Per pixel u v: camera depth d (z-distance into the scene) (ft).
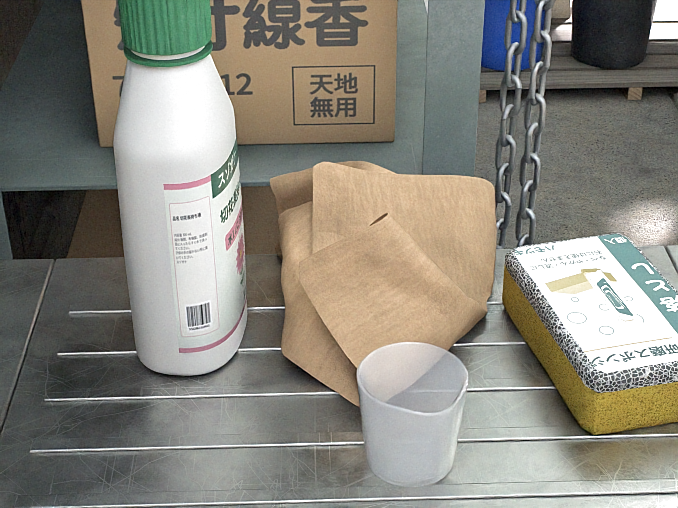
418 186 2.063
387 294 1.791
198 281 1.745
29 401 1.797
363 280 1.792
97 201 3.407
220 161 1.696
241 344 1.908
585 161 8.030
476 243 2.031
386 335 1.776
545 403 1.787
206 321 1.788
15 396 1.807
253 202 3.398
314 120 2.484
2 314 1.990
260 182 2.379
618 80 8.794
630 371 1.672
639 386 1.682
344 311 1.784
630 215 7.419
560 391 1.784
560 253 1.937
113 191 3.456
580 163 8.006
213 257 1.742
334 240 1.963
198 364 1.825
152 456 1.692
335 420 1.756
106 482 1.647
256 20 2.363
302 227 1.965
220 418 1.761
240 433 1.733
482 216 2.072
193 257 1.722
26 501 1.609
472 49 2.236
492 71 8.985
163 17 1.584
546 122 8.538
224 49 2.394
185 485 1.641
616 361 1.690
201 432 1.735
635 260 1.916
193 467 1.672
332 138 2.508
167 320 1.780
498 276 2.081
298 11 2.356
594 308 1.802
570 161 8.031
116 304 2.005
